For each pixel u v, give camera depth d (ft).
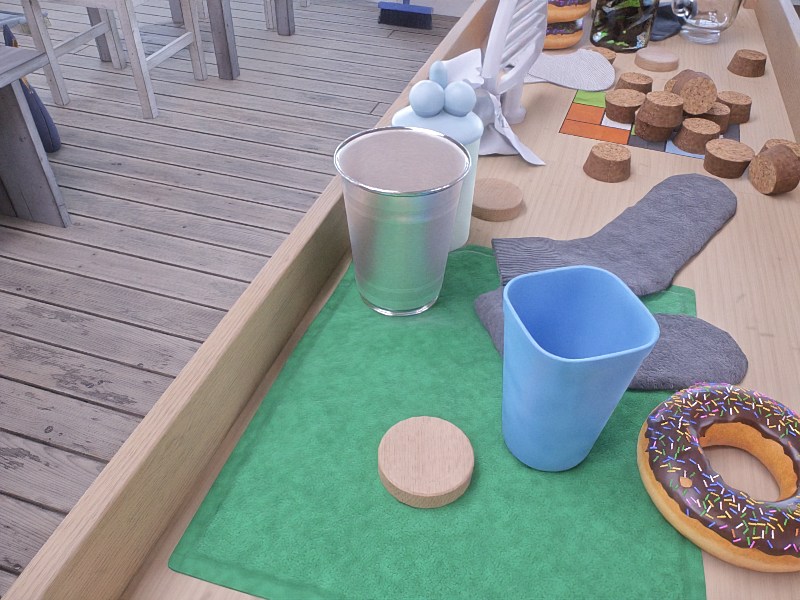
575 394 0.988
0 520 3.837
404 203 1.242
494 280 1.588
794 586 1.029
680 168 2.052
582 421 1.050
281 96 8.478
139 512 0.990
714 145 2.026
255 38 10.101
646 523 1.099
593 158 1.973
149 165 7.039
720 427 1.166
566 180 1.978
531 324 1.143
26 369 4.747
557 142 2.166
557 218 1.817
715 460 1.209
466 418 1.261
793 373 1.384
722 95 2.319
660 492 1.068
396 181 1.485
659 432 1.123
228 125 7.804
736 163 1.959
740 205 1.893
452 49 2.345
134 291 5.442
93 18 8.840
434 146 1.414
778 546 0.978
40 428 4.350
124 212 6.333
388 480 1.105
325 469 1.165
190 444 1.098
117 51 8.862
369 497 1.124
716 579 1.035
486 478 1.159
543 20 2.256
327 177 6.939
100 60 9.259
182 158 7.174
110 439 4.296
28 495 3.968
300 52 9.686
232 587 0.999
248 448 1.195
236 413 1.248
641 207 1.820
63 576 0.846
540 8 2.165
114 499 0.922
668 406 1.163
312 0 11.629
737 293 1.584
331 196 1.543
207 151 7.315
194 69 8.717
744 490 1.161
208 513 1.093
